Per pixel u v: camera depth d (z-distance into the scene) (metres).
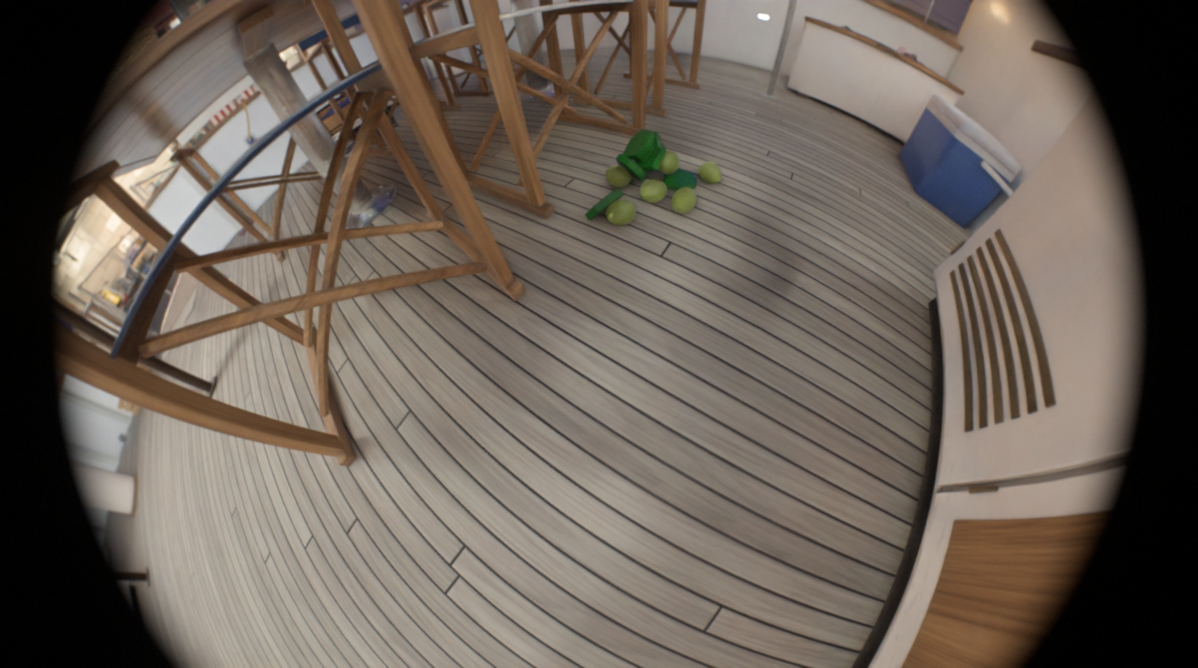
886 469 0.331
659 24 0.647
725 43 1.484
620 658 0.249
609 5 0.518
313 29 0.424
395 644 0.239
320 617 0.234
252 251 0.289
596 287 0.567
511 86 0.402
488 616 0.287
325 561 0.303
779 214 0.647
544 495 0.388
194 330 0.145
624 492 0.383
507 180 0.792
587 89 1.009
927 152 0.634
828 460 0.363
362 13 0.123
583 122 0.943
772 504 0.347
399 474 0.404
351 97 0.767
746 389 0.443
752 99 1.101
